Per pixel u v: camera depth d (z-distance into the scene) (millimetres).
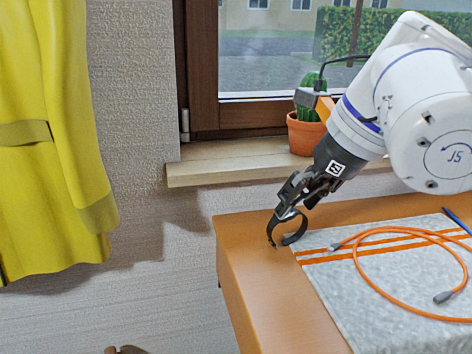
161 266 767
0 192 510
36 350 780
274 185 750
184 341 888
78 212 507
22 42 429
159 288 792
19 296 708
